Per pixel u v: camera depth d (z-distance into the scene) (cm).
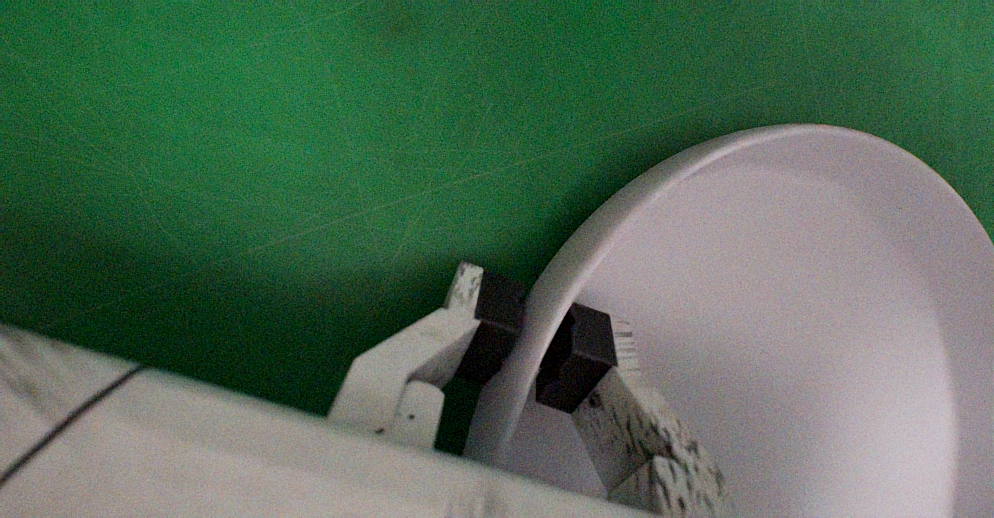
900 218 14.0
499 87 11.0
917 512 15.3
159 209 8.5
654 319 11.4
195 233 8.7
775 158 12.1
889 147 11.6
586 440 8.7
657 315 11.5
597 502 5.0
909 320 15.2
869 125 16.0
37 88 7.9
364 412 5.5
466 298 8.0
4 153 7.8
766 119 14.2
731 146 9.6
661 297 11.5
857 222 14.2
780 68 14.4
